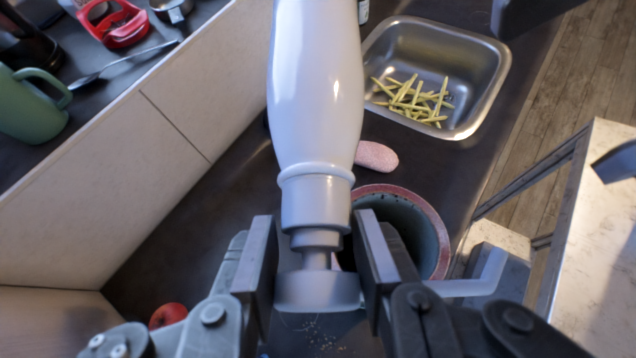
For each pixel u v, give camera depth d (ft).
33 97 1.183
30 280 1.433
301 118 0.329
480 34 2.538
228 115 2.092
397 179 1.972
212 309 0.191
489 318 0.181
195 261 1.858
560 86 5.801
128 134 1.503
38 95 1.210
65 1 1.619
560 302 1.612
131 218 1.787
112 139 1.444
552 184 4.868
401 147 2.089
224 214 1.994
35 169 1.226
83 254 1.619
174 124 1.723
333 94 0.337
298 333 1.597
